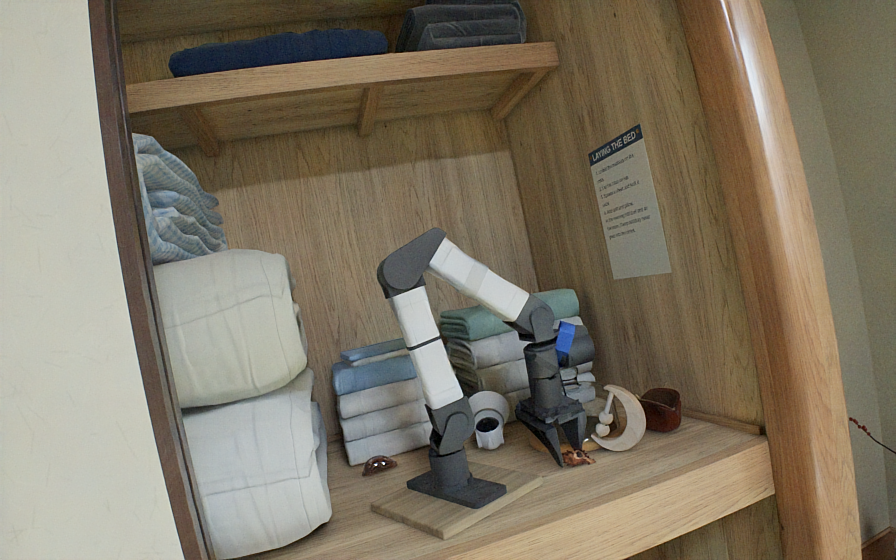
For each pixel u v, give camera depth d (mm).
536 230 1578
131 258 544
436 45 1204
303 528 765
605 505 744
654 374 1141
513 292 900
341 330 1488
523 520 749
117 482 527
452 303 1574
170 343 718
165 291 737
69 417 519
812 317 751
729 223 825
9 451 500
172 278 748
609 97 1104
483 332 1254
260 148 1461
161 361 562
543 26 1303
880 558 1393
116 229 542
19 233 516
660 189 1007
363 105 1342
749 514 920
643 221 1075
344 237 1505
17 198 517
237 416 789
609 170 1156
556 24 1243
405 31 1261
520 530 719
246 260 786
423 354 859
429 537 755
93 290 533
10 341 508
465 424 852
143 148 802
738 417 913
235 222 1433
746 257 803
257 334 752
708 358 965
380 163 1545
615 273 1212
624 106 1061
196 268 762
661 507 767
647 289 1108
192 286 745
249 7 1371
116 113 550
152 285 583
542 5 1286
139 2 1221
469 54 1208
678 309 1023
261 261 794
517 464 983
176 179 921
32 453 507
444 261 872
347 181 1517
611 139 1128
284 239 1463
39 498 505
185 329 724
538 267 1615
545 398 920
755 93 749
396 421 1201
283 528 747
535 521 736
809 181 1493
